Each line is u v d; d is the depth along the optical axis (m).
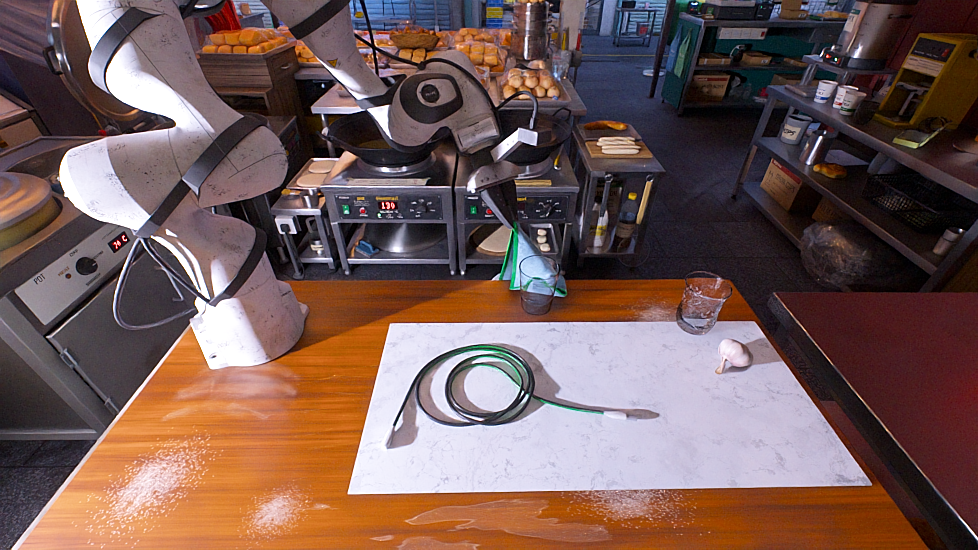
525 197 1.979
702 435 0.632
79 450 1.459
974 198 1.488
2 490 1.349
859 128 1.971
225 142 0.556
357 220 2.046
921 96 2.058
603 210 2.024
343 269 2.225
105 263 1.336
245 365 0.726
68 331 1.199
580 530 0.530
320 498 0.556
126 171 0.514
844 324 0.843
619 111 4.599
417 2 8.278
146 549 0.507
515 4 3.164
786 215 2.587
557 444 0.618
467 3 8.117
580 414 0.658
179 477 0.576
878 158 2.284
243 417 0.650
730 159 3.576
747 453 0.611
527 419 0.650
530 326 0.810
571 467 0.591
